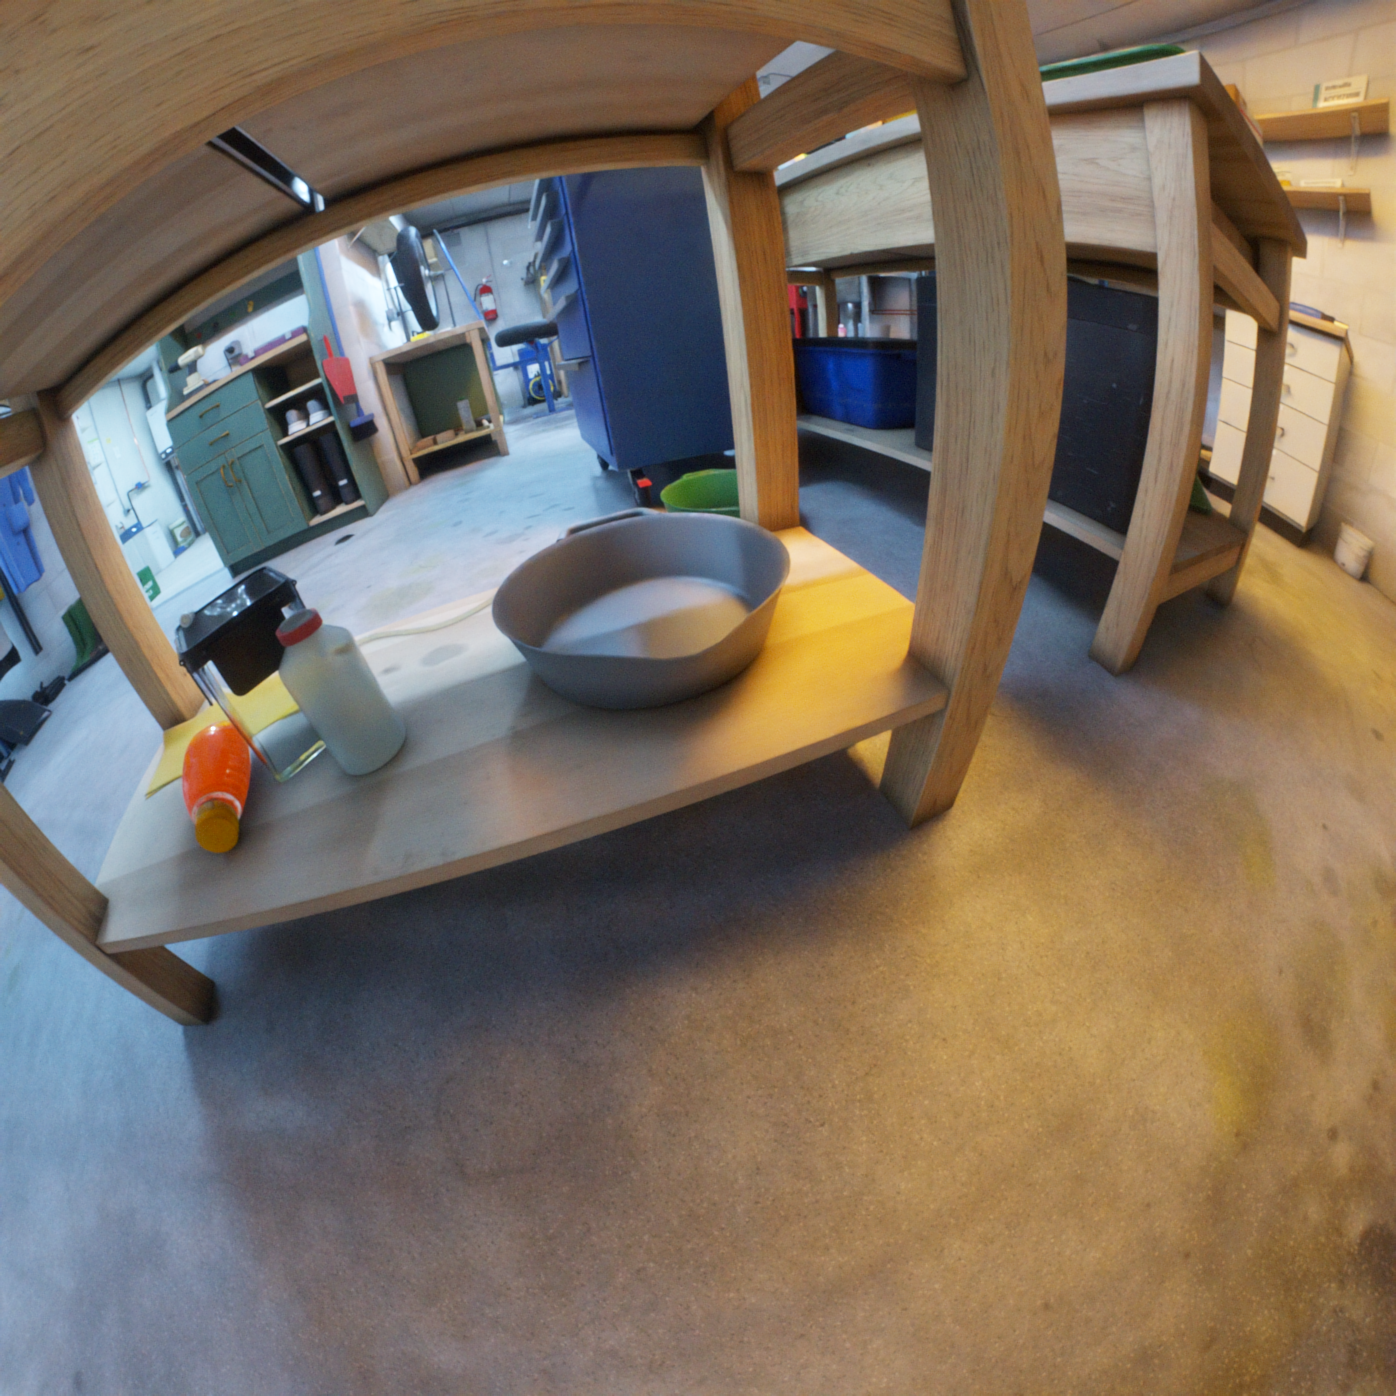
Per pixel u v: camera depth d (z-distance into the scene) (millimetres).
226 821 308
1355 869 203
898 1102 280
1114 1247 118
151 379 3067
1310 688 433
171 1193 167
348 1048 346
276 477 1647
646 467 1651
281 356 1414
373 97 129
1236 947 253
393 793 348
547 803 324
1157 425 369
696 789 323
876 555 916
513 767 354
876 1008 340
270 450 1565
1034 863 402
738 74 196
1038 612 709
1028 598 744
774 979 375
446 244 3744
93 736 943
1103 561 823
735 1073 321
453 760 368
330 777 372
